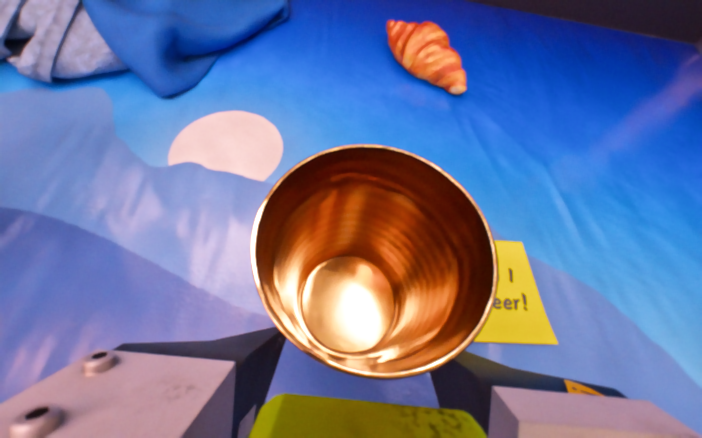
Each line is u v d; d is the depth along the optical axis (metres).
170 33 0.275
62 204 0.218
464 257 0.107
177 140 0.258
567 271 0.216
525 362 0.182
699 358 0.190
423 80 0.326
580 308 0.203
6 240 0.201
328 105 0.294
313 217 0.141
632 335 0.195
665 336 0.196
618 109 0.321
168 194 0.229
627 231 0.238
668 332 0.198
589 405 0.063
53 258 0.197
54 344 0.171
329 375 0.172
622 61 0.373
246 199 0.231
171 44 0.279
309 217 0.138
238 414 0.074
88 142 0.250
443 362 0.073
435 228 0.125
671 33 0.404
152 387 0.059
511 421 0.059
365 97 0.304
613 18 0.407
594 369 0.183
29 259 0.196
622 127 0.306
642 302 0.208
